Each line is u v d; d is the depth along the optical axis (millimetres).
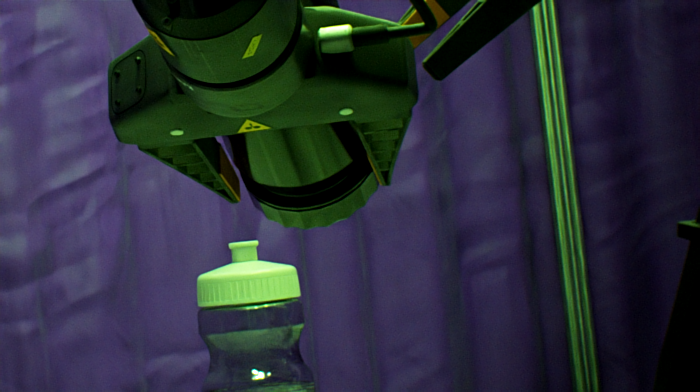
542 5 1942
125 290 1600
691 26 1859
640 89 1888
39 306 1540
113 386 1574
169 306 1644
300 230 1745
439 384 1815
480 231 1902
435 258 1830
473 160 1908
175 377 1639
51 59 1587
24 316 1525
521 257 1911
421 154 1836
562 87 1944
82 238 1578
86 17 1604
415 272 1822
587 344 1922
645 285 1896
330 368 1760
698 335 512
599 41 1942
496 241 1903
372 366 1780
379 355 1804
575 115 1956
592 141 1949
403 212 1825
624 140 1915
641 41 1887
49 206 1571
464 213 1900
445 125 1895
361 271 1784
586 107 1951
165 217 1652
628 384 1931
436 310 1822
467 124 1910
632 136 1899
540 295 1947
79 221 1579
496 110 1918
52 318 1556
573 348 1928
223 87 803
